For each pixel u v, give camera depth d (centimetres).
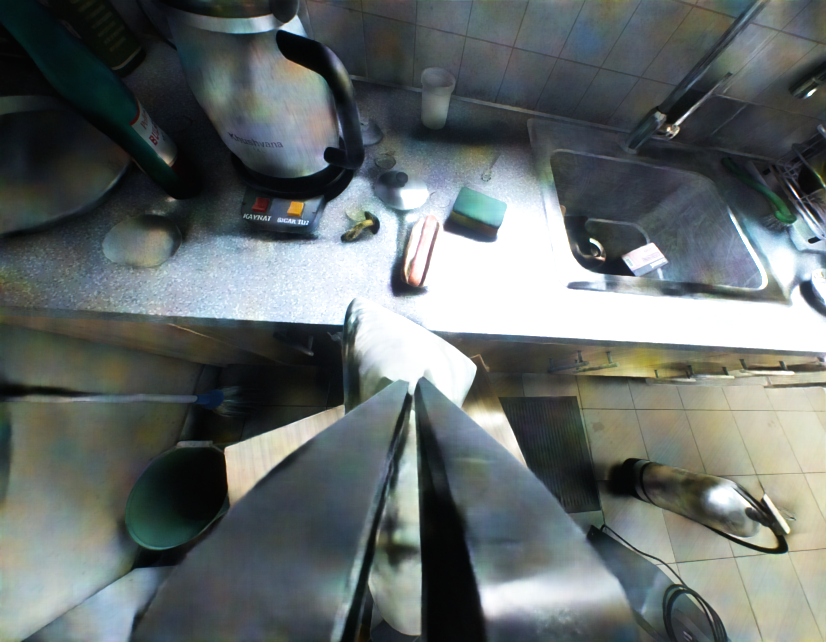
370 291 35.3
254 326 33.9
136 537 68.3
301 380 111.0
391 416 6.3
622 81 52.1
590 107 56.7
